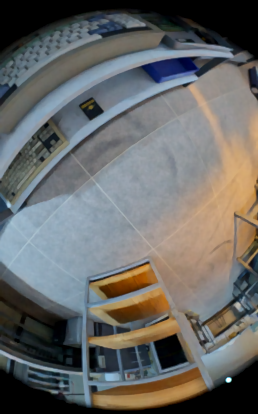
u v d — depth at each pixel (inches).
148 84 13.79
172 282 39.43
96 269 31.59
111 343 17.04
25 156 14.06
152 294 24.10
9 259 26.86
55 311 38.40
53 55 2.42
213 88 18.45
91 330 37.74
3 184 14.59
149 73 12.48
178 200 28.19
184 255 35.09
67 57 2.85
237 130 23.65
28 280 30.46
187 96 19.60
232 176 28.59
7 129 4.88
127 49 3.90
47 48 1.99
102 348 31.43
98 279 33.10
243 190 31.28
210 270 42.54
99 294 32.26
